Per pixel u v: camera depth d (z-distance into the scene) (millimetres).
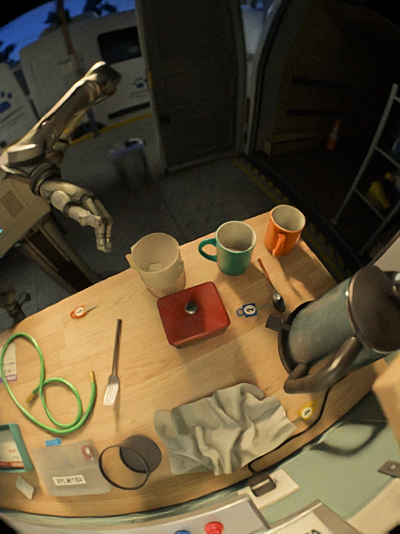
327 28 918
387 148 976
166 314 379
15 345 412
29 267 1602
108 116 2726
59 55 1557
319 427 317
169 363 400
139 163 1771
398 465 97
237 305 452
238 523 123
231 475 286
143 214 1797
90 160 2369
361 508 81
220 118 1749
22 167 267
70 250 978
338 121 1948
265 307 443
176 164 2006
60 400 356
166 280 379
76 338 425
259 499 189
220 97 1553
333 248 1571
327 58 1302
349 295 222
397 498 58
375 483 102
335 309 246
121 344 420
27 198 507
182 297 394
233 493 247
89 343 420
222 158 2169
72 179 2191
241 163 2114
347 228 1659
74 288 1135
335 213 1746
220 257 441
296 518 109
